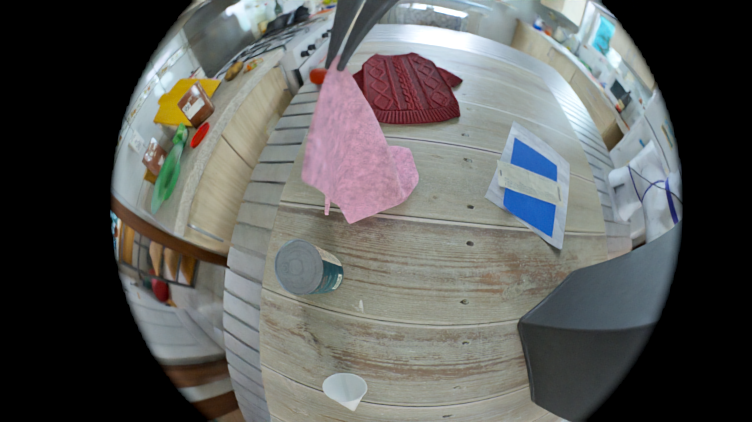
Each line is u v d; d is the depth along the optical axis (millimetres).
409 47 591
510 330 247
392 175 282
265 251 301
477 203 338
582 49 752
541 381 150
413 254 305
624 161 472
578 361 86
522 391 180
